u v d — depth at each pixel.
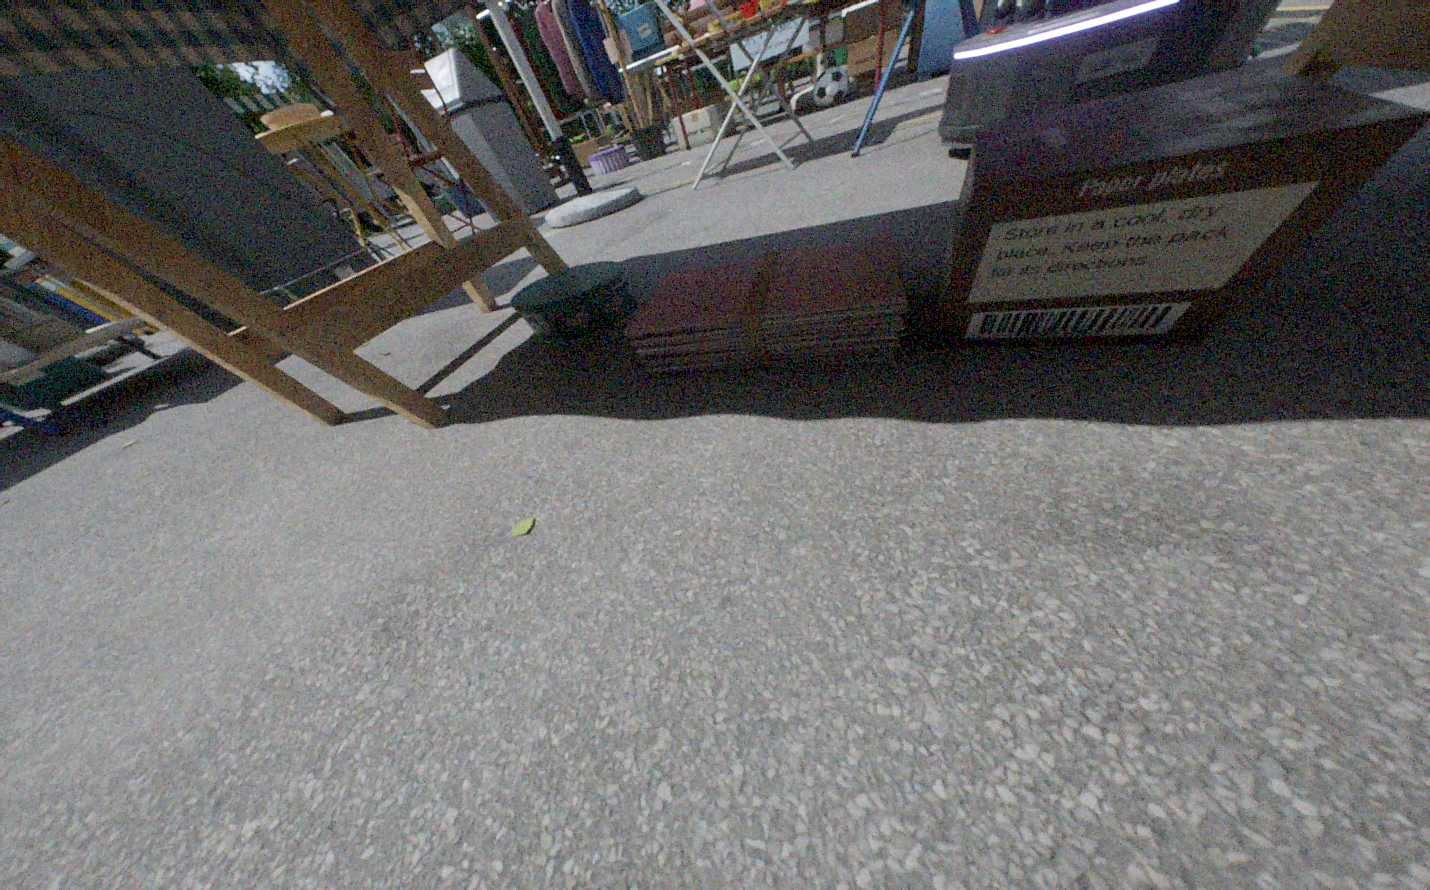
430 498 0.514
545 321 0.745
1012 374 0.407
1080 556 0.268
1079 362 0.396
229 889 0.254
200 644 0.426
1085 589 0.253
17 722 0.411
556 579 0.367
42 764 0.364
